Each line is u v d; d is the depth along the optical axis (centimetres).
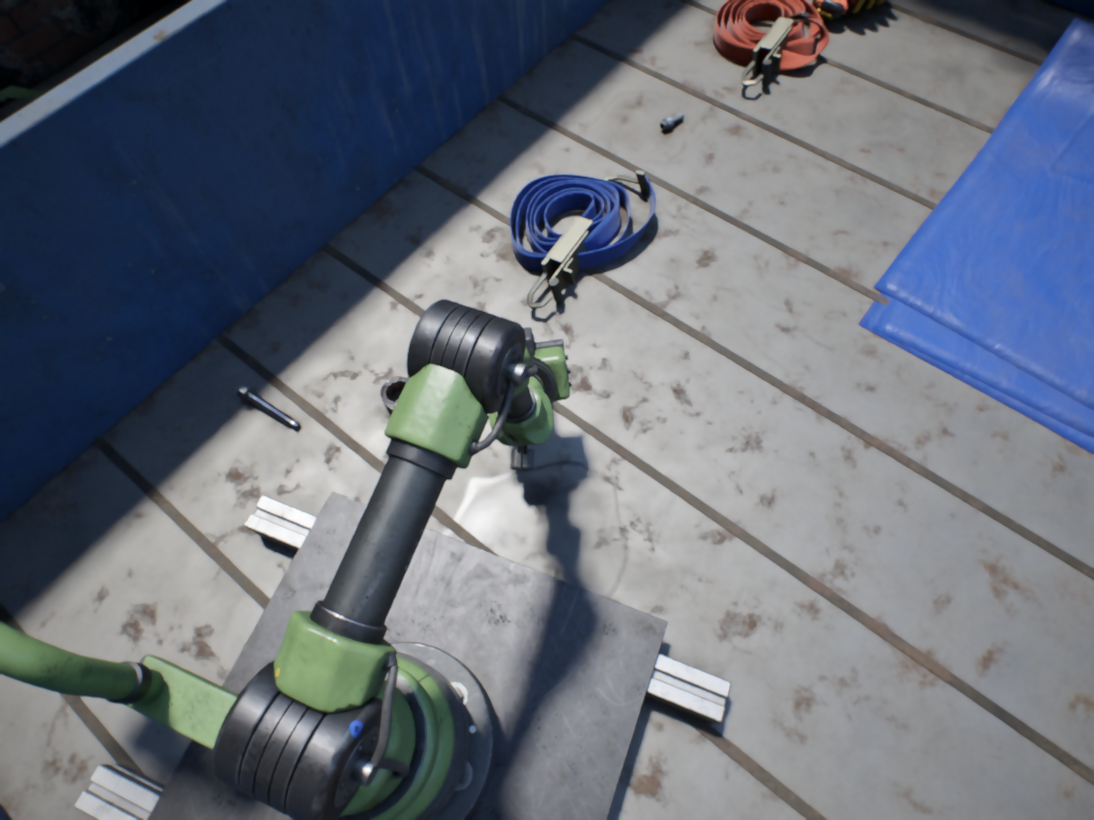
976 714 69.5
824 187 102.5
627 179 102.4
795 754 68.5
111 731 71.7
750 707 70.6
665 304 93.9
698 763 68.4
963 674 71.2
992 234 97.0
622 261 97.5
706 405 86.6
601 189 99.7
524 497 81.9
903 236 97.7
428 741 50.5
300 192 91.4
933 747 68.3
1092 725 68.6
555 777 64.0
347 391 89.4
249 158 82.2
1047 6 119.8
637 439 84.8
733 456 83.3
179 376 91.4
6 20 217.5
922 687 70.8
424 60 96.1
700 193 102.8
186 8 69.0
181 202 78.2
